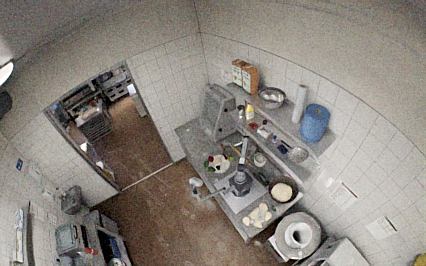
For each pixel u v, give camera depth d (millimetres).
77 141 4490
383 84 546
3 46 173
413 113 419
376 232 816
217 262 2074
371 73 589
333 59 776
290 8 817
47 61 1211
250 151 2129
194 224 2524
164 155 3568
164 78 2184
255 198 1758
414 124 428
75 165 2167
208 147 2354
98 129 4042
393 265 578
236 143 2324
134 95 4085
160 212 2731
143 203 2881
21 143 1429
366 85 652
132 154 3732
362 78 658
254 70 1291
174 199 2867
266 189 1818
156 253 2251
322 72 900
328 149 1142
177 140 2998
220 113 2095
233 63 1448
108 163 3662
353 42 596
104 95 5609
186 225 2528
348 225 1149
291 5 795
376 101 630
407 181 525
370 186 839
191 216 2621
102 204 2941
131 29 1571
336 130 1000
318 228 1424
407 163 516
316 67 923
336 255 1003
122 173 3407
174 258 2179
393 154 609
